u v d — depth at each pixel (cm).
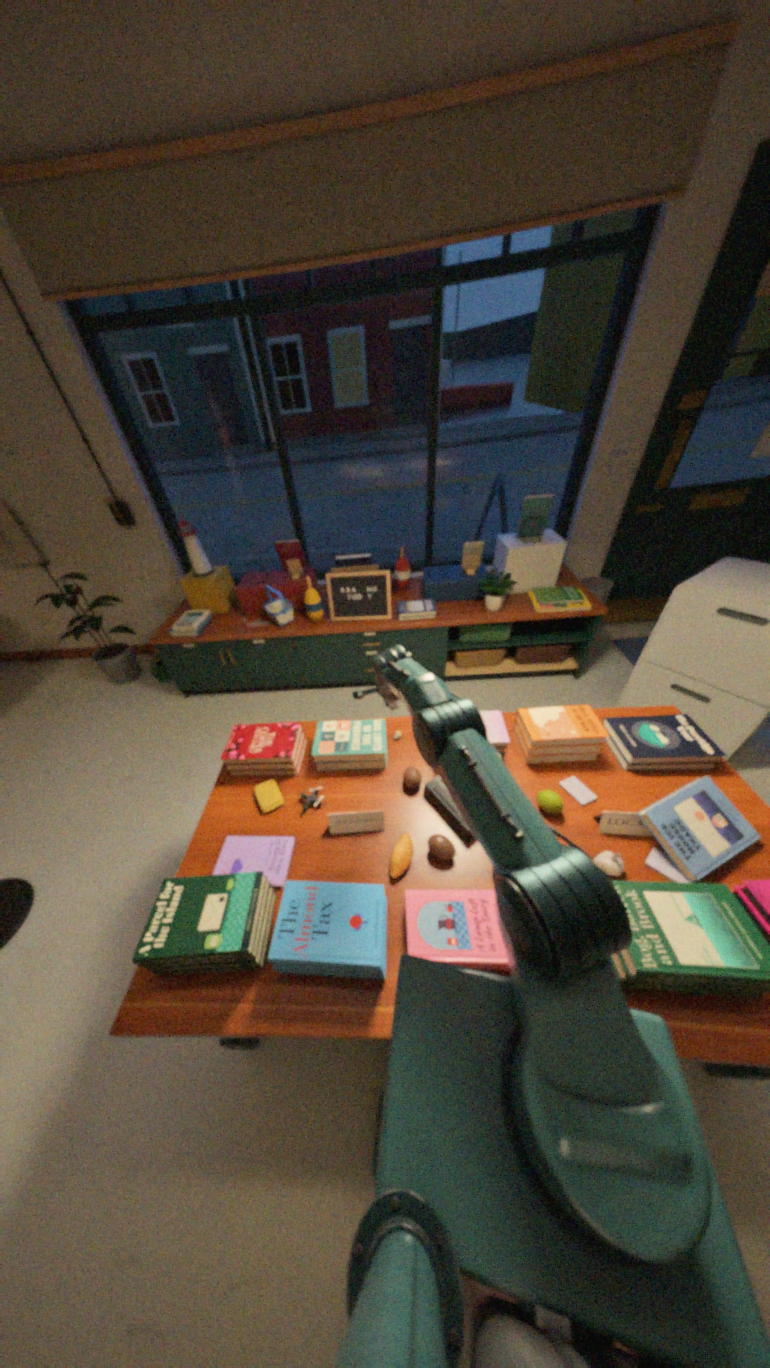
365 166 166.5
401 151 164.0
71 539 276.6
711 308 192.1
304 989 81.5
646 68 152.0
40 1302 103.5
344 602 238.0
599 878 36.9
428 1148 35.9
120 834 202.5
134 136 167.0
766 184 170.6
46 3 150.3
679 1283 30.5
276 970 84.5
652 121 158.9
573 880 36.9
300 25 150.4
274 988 82.2
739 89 156.8
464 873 96.0
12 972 159.5
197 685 275.5
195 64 156.2
